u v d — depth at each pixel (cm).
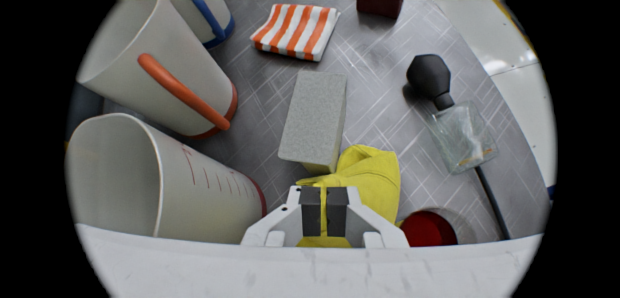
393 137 29.7
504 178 25.5
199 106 21.1
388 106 31.1
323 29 35.3
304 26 35.7
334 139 21.3
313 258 5.3
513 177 25.3
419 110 30.1
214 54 40.0
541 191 24.0
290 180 30.3
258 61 37.5
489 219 24.6
